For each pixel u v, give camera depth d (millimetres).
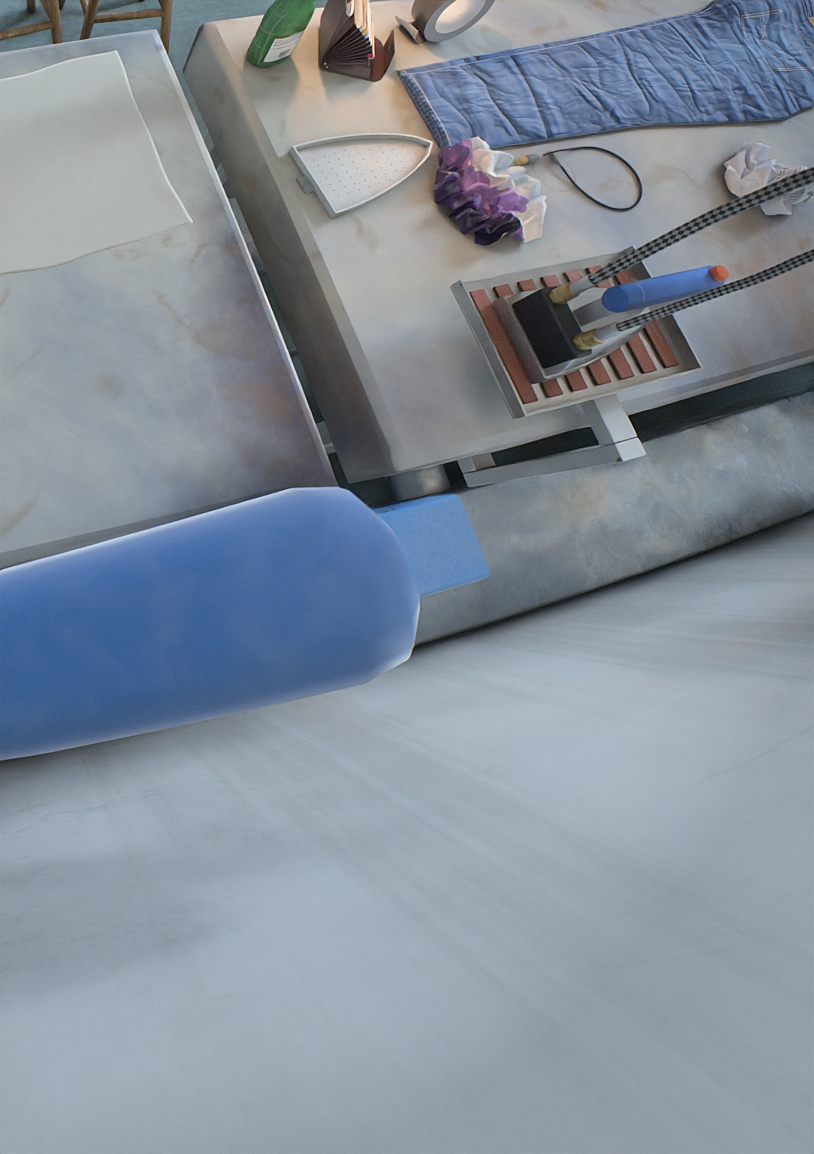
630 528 934
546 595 903
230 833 521
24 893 501
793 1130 171
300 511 429
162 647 396
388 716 684
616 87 859
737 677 517
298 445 692
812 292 758
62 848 566
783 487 951
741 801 356
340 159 818
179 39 2002
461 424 698
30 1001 369
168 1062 299
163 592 407
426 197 802
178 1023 324
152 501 672
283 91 861
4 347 732
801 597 638
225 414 704
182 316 745
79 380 718
